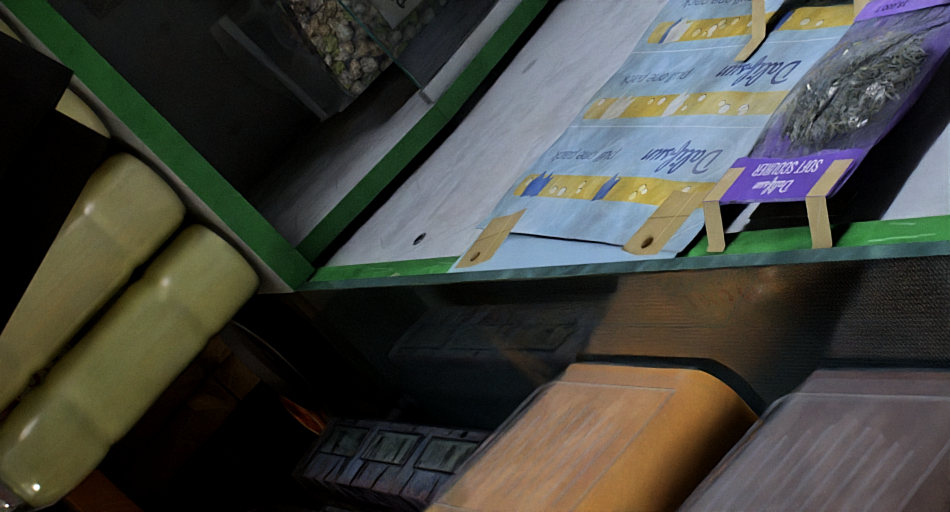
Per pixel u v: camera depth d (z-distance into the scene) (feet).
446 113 4.949
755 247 2.954
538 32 5.157
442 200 4.527
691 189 3.305
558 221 3.675
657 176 3.457
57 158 0.175
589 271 3.346
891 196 2.816
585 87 4.416
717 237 3.046
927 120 2.936
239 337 5.317
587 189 3.679
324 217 4.828
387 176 4.886
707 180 3.284
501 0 5.146
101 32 5.643
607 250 3.379
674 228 3.205
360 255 4.663
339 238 4.939
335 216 4.833
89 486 5.028
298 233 4.895
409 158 4.908
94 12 5.639
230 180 5.792
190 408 5.442
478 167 4.530
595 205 3.581
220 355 5.504
